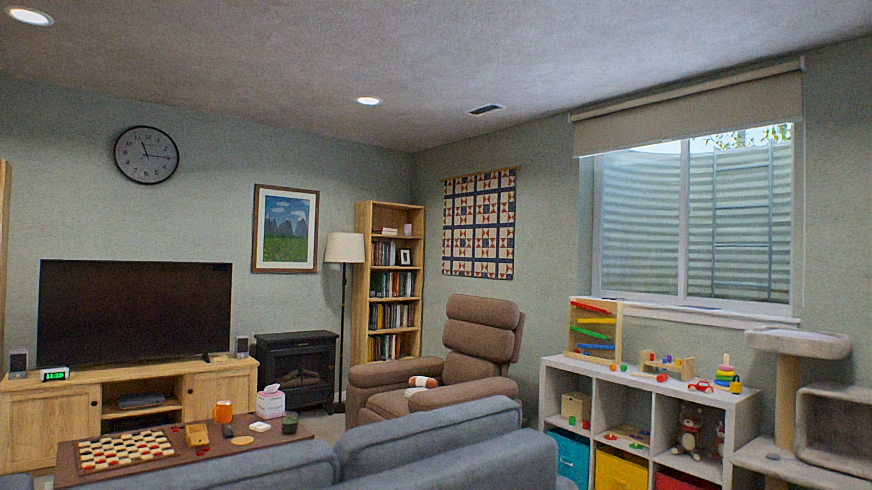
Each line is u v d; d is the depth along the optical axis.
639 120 2.773
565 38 2.140
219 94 3.071
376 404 2.783
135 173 3.198
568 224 3.175
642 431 2.600
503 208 3.642
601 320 2.764
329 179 4.144
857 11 1.759
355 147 4.304
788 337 1.850
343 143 4.228
